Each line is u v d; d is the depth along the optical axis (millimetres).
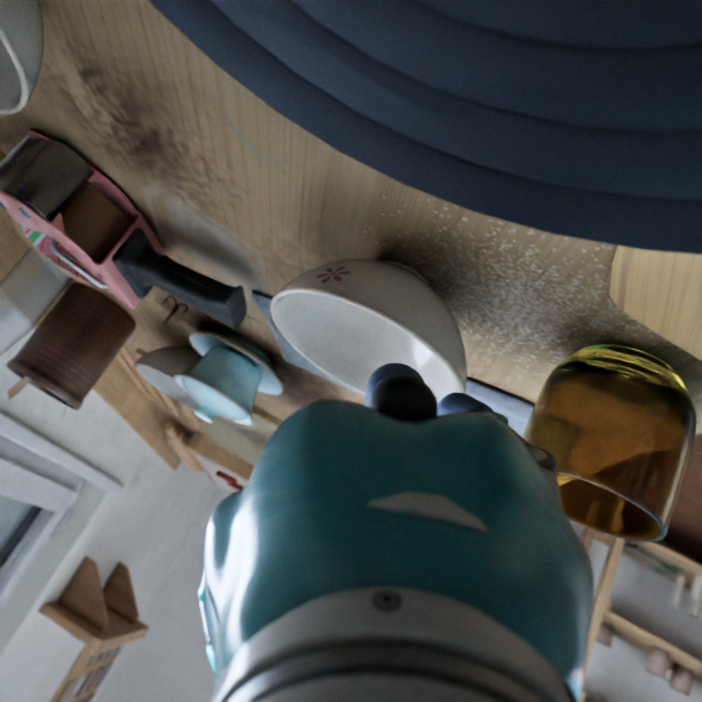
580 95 97
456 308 386
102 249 501
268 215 407
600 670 2708
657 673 2449
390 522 102
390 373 170
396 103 118
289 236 417
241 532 122
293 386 720
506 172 120
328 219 374
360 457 115
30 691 1729
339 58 116
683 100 90
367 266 335
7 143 532
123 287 512
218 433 1228
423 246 347
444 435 122
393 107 120
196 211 457
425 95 113
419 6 99
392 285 322
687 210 105
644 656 2736
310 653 83
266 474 122
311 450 117
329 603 88
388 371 171
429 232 333
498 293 349
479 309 373
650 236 114
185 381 644
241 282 530
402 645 79
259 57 127
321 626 84
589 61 92
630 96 93
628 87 92
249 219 425
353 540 99
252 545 112
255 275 502
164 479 1998
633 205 110
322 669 78
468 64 103
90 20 327
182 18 129
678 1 79
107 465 1465
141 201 492
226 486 1765
